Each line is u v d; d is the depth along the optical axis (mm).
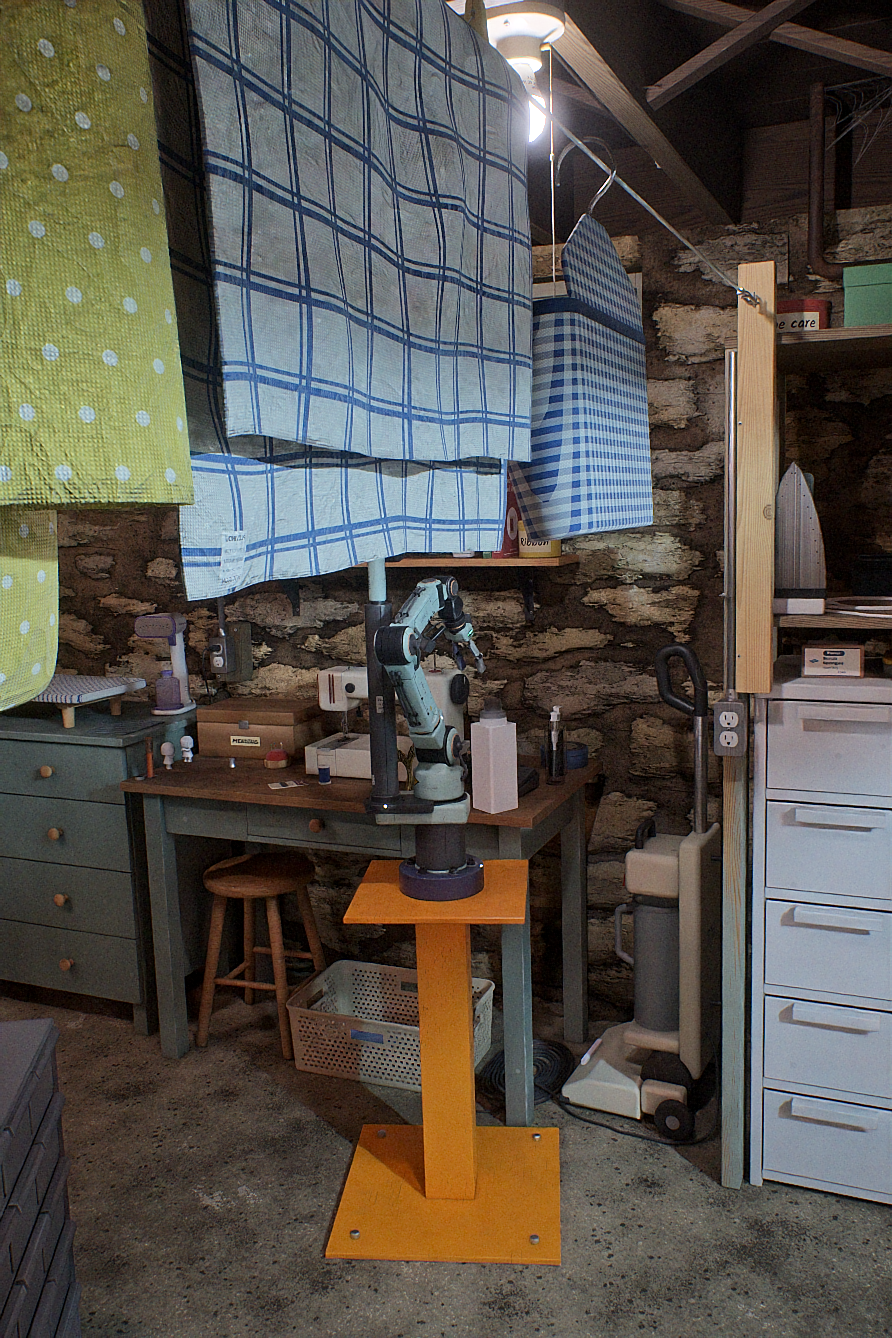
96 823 3012
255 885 2900
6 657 437
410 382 685
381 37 648
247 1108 2697
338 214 599
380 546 701
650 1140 2507
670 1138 2509
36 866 3122
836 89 2469
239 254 515
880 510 2629
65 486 381
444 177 712
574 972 2939
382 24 647
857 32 2159
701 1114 2610
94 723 3142
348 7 603
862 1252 2123
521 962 2505
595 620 2933
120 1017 3200
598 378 996
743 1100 2332
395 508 729
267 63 526
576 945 2925
